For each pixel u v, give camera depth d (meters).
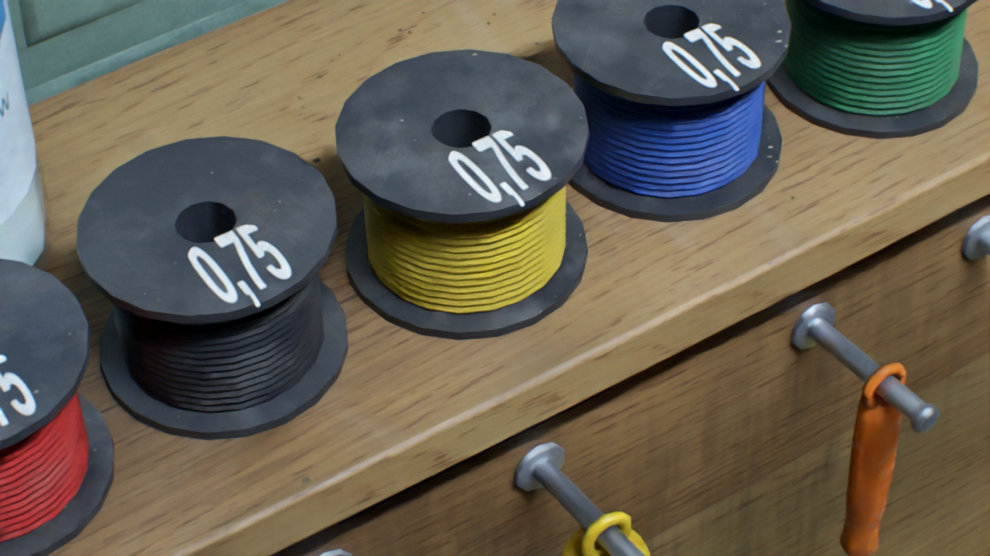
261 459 0.579
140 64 0.698
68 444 0.557
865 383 0.653
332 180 0.656
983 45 0.697
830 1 0.639
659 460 0.677
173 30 0.711
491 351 0.605
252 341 0.572
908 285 0.699
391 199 0.581
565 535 0.672
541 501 0.654
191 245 0.571
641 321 0.612
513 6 0.715
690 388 0.663
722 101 0.622
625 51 0.624
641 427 0.660
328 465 0.577
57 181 0.659
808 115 0.670
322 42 0.704
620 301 0.618
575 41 0.627
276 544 0.575
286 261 0.565
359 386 0.597
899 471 0.769
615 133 0.634
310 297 0.583
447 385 0.596
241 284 0.559
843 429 0.729
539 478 0.636
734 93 0.613
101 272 0.564
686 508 0.702
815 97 0.673
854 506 0.687
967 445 0.787
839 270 0.649
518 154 0.593
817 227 0.638
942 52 0.659
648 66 0.619
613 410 0.647
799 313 0.672
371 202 0.604
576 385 0.608
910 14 0.634
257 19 0.713
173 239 0.572
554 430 0.636
